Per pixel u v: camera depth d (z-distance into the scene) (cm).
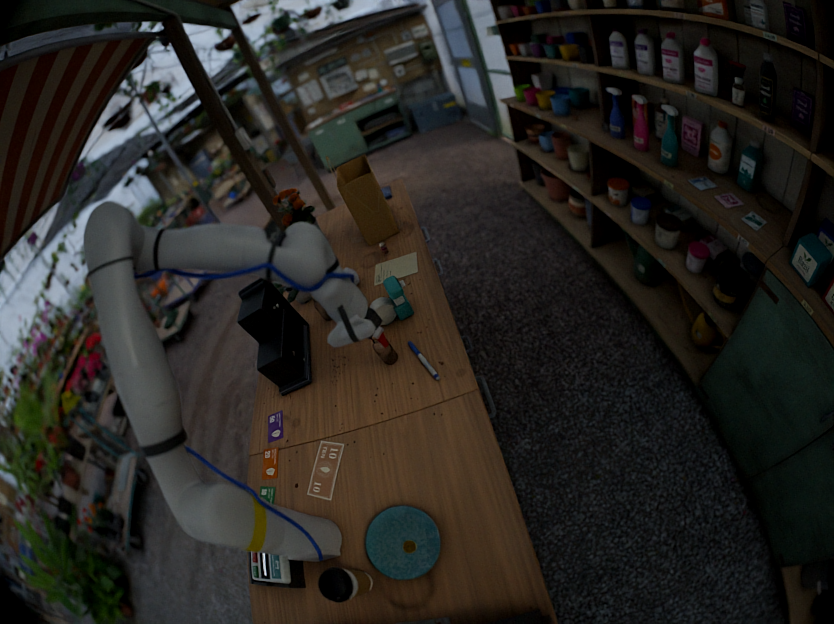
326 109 474.3
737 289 79.6
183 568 117.7
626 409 127.1
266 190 139.3
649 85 109.6
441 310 83.1
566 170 189.2
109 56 50.5
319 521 47.8
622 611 65.2
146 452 26.4
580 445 125.2
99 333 264.8
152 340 30.3
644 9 67.6
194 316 341.3
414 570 41.7
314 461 63.7
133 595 91.3
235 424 198.1
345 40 405.4
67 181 86.9
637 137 107.4
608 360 147.8
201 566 119.5
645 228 132.7
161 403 28.7
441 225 280.3
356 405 71.2
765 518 52.0
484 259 231.6
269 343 78.9
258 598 40.9
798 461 41.4
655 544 80.4
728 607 37.9
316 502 56.4
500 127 370.4
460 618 34.0
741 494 72.2
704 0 38.5
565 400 142.9
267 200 142.9
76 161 84.1
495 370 168.2
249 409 204.1
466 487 51.2
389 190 142.6
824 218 42.9
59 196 87.9
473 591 37.2
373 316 60.5
